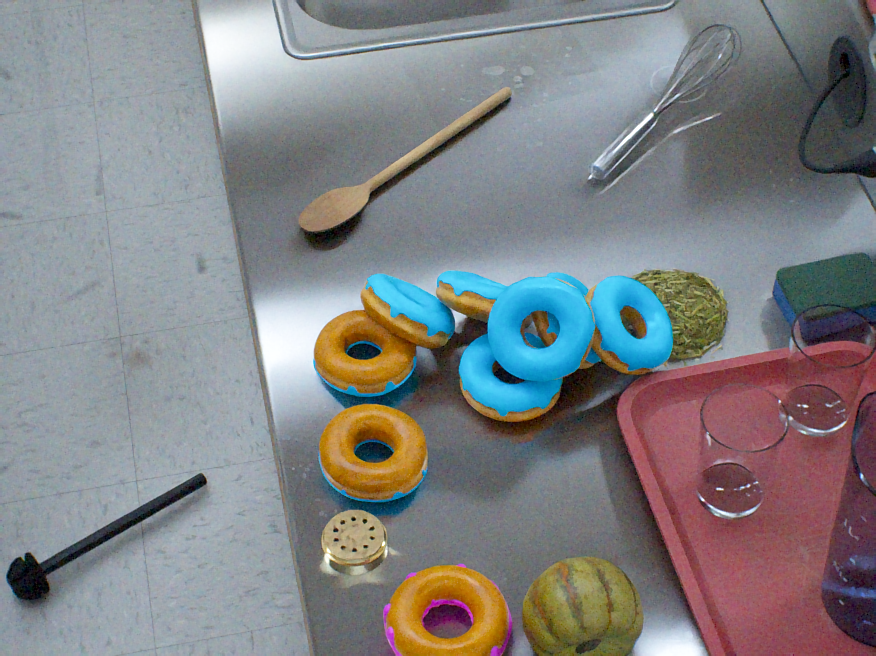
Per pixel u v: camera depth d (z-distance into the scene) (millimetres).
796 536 1457
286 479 1503
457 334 1617
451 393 1568
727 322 1627
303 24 1929
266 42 1910
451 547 1454
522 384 1531
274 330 1621
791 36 1886
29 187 3079
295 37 1913
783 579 1428
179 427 2709
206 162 3123
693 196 1743
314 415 1551
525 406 1521
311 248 1694
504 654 1384
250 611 2480
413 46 1905
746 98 1845
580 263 1679
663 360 1552
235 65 1883
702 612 1385
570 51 1898
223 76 1871
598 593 1318
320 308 1640
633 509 1481
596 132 1808
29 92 3255
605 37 1915
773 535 1458
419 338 1546
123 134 3174
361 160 1779
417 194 1745
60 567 2500
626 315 1579
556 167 1772
